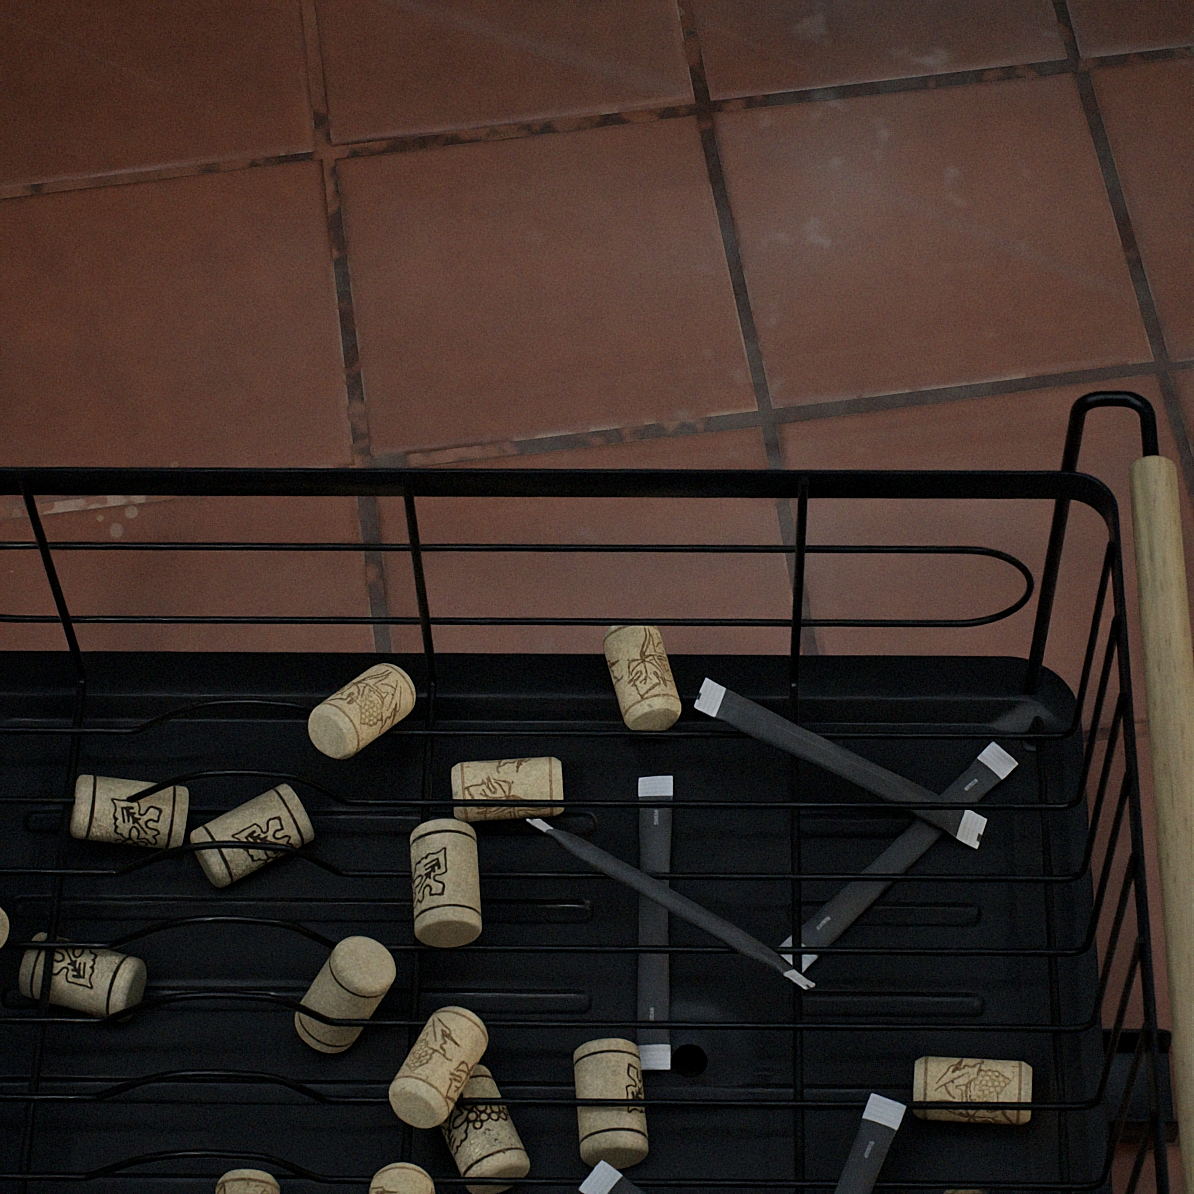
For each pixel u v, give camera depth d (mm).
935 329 1307
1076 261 1323
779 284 1320
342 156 1362
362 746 1123
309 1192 1084
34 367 1307
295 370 1303
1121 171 1348
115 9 1406
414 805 1129
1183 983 907
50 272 1332
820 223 1336
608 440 1284
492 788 1139
